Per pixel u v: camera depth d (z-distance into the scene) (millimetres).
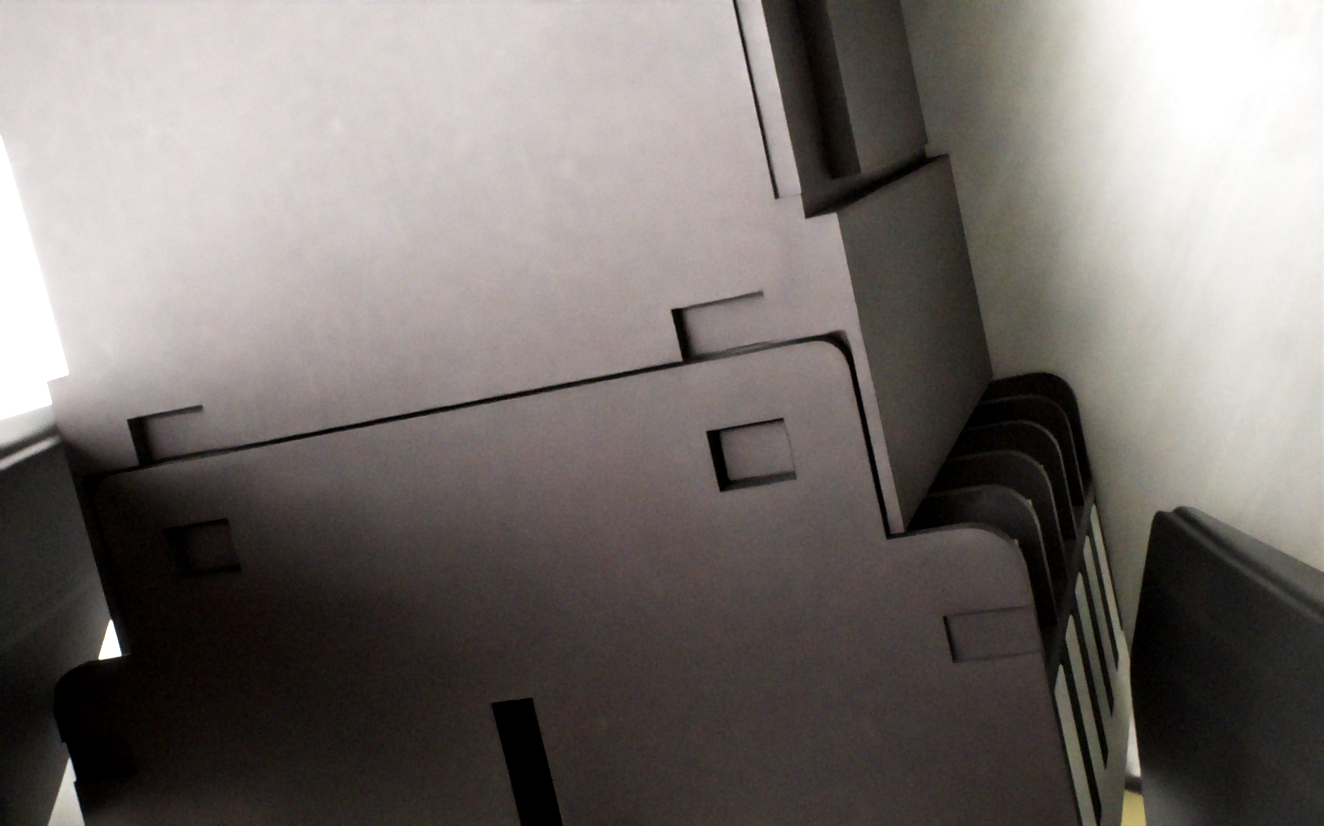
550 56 95
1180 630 116
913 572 95
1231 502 134
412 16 97
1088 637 115
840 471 95
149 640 109
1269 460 133
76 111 103
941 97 134
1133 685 125
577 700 102
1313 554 133
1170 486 135
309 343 102
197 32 100
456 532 102
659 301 96
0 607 101
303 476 104
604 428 98
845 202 100
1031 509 102
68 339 106
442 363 100
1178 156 131
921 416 105
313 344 102
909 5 134
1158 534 123
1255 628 105
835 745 98
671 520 98
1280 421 132
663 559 99
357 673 105
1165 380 134
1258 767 103
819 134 100
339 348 102
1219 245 131
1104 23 130
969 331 129
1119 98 131
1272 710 102
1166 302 133
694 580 98
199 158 102
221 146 101
